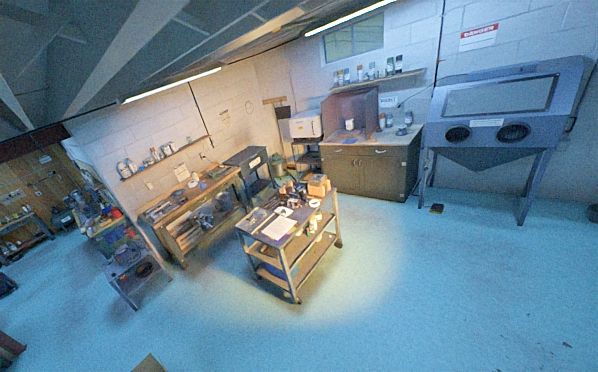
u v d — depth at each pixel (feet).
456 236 7.666
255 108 14.030
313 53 10.596
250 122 13.975
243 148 13.999
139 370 6.344
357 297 6.994
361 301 6.854
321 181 7.178
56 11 2.099
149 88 6.562
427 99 8.612
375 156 9.288
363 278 7.455
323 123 10.671
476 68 7.332
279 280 7.804
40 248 18.482
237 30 4.381
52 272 14.458
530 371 4.620
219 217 12.263
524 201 7.969
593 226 6.562
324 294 7.416
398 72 8.442
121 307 9.866
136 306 9.633
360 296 6.990
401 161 8.691
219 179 11.025
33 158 18.561
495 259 6.651
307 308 7.202
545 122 5.771
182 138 11.207
